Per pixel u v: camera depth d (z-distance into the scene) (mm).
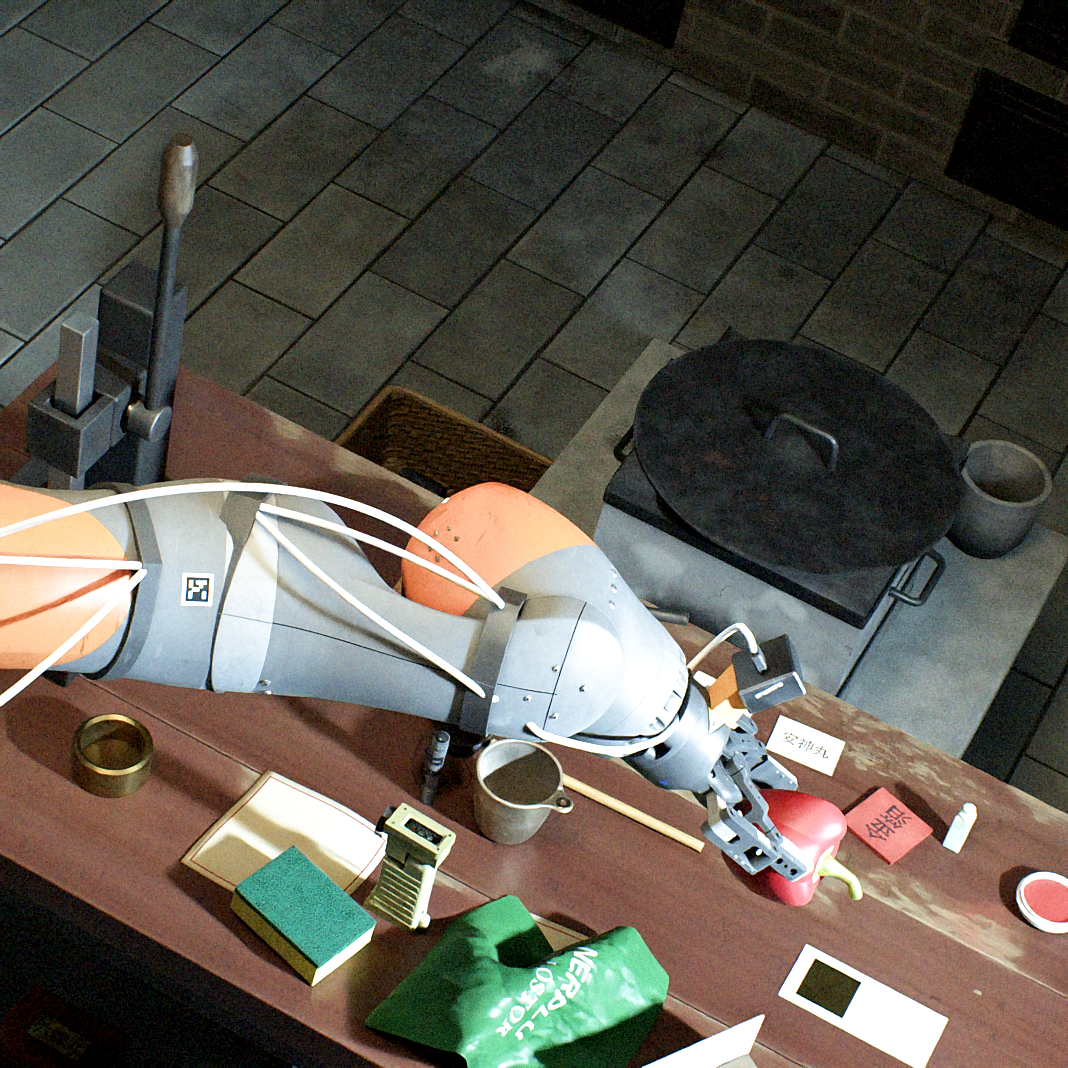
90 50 4344
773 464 2944
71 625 1624
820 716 2520
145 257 4016
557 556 1738
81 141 4178
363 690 1711
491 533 1743
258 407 2670
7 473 2543
